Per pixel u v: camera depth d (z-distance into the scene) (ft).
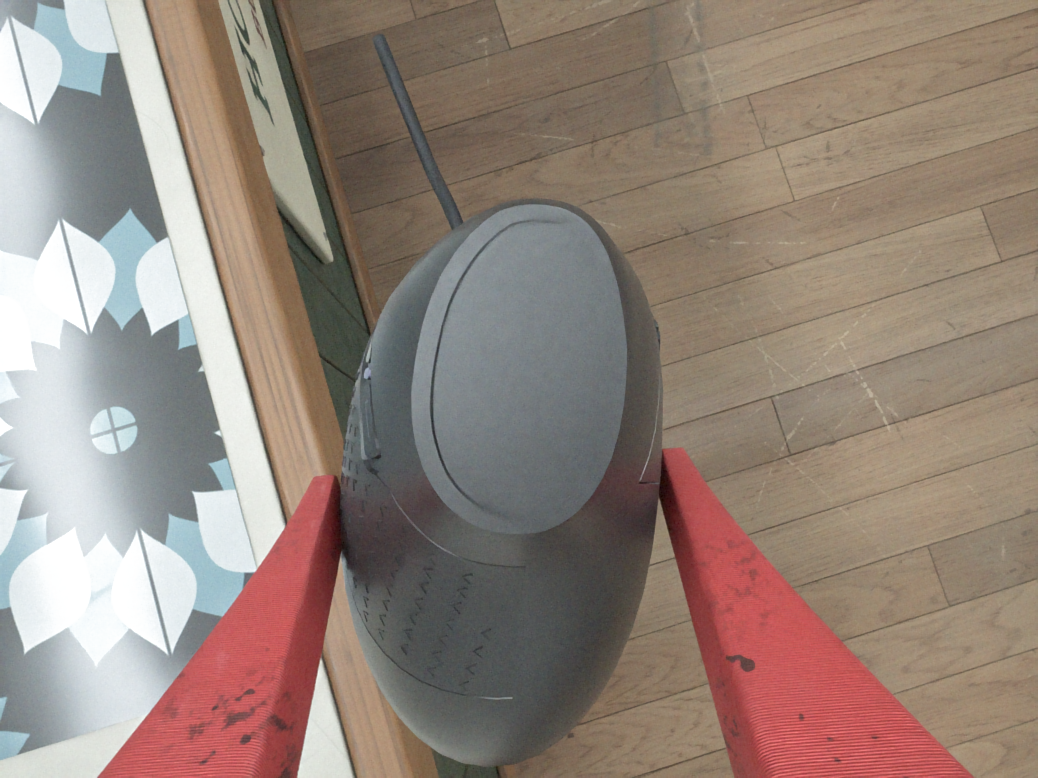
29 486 0.947
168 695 0.335
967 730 3.803
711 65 4.181
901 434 3.961
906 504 3.923
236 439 0.954
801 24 4.202
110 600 0.932
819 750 0.291
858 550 3.900
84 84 1.002
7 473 0.949
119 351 0.964
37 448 0.952
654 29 4.205
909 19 4.200
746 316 4.032
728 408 3.982
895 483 3.934
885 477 3.938
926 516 3.915
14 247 0.979
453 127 4.155
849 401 3.980
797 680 0.317
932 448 3.952
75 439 0.953
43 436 0.953
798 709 0.306
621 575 0.400
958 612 3.863
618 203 4.102
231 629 0.364
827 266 4.057
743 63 4.181
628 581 0.409
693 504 0.415
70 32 1.010
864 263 4.057
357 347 2.955
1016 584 3.878
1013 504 3.918
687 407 3.984
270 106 2.378
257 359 0.964
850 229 4.078
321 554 0.415
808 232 4.078
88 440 0.952
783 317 4.030
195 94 1.001
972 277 4.045
